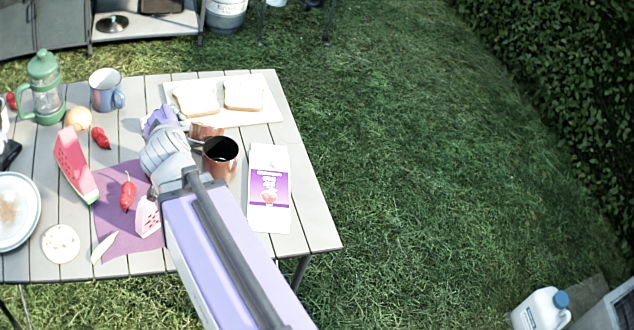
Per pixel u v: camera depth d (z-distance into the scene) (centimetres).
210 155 110.6
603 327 144.6
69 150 87.8
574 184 238.4
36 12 192.3
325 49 274.1
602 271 209.2
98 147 106.6
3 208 88.5
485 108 271.4
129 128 112.4
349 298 174.8
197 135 107.4
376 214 203.3
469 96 274.9
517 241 209.1
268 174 111.1
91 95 110.5
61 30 208.5
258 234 101.4
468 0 317.4
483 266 196.9
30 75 94.5
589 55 224.5
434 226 205.1
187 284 57.7
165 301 158.2
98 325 145.5
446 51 304.2
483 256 198.6
